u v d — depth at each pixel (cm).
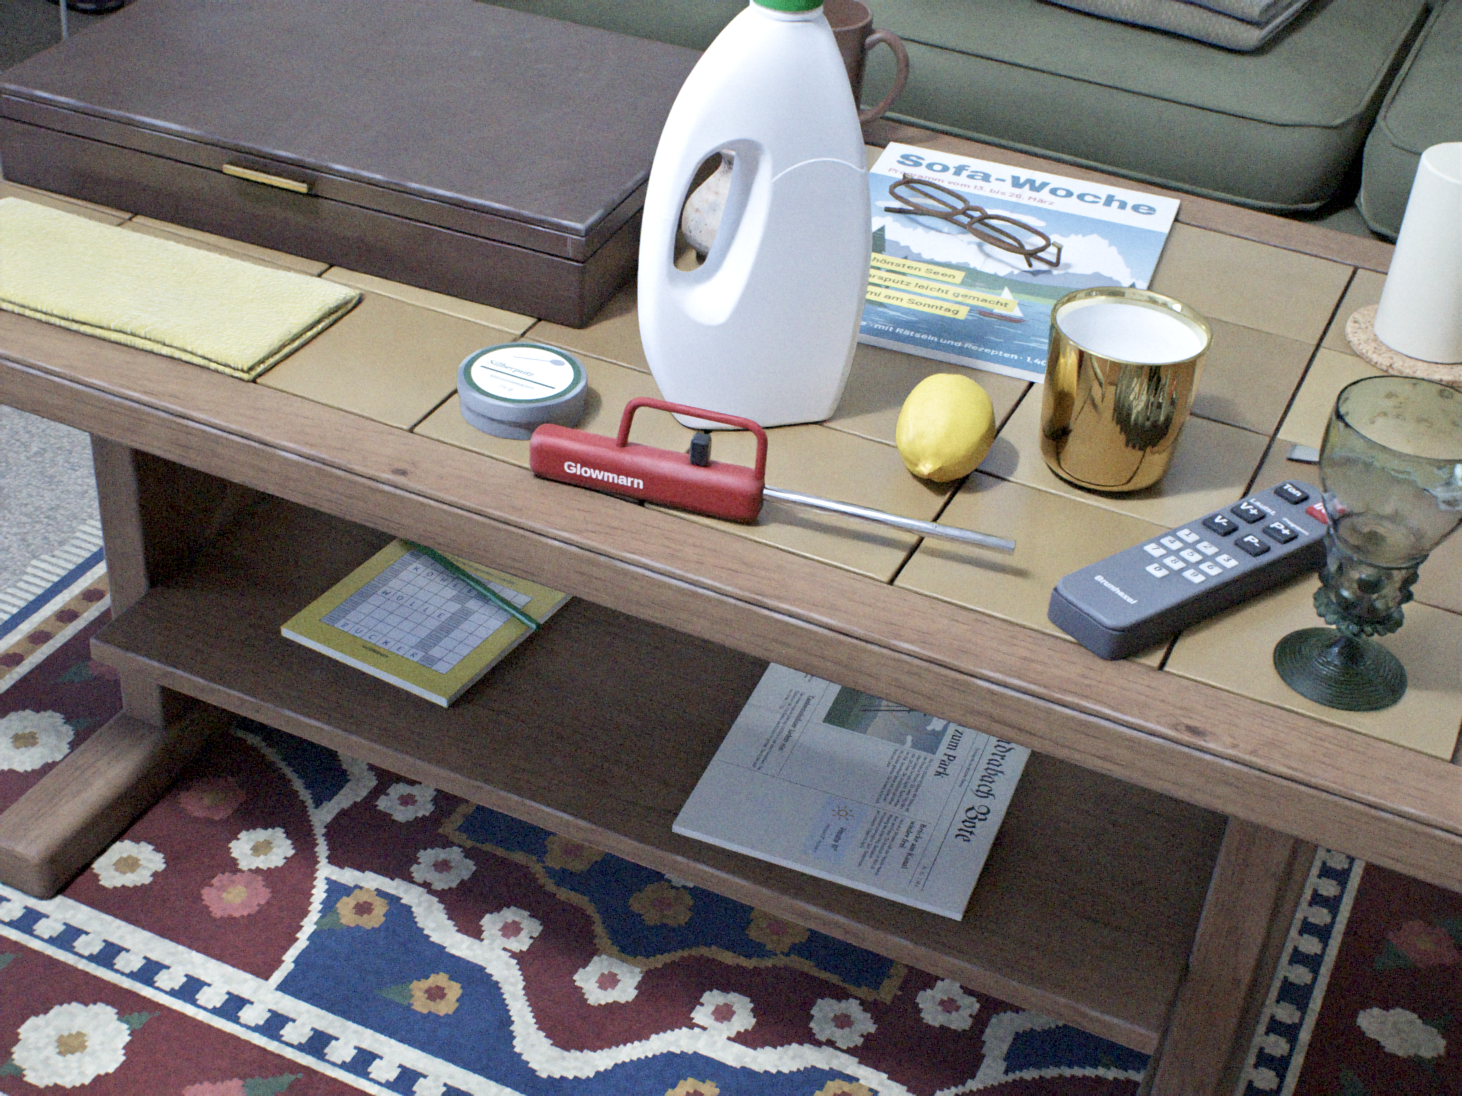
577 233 123.9
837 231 113.4
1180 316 116.3
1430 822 96.6
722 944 158.3
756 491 110.4
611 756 146.0
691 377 116.8
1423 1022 156.9
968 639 104.9
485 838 165.9
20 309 124.0
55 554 193.1
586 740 147.2
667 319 114.7
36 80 134.8
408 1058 147.2
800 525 112.2
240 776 169.7
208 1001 150.2
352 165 128.0
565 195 126.7
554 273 126.1
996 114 204.1
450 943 156.4
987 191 146.4
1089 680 102.9
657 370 117.0
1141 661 104.7
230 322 123.2
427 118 134.3
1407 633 108.1
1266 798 99.8
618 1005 152.6
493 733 147.1
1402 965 161.6
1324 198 199.5
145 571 157.1
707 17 211.6
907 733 149.4
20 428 210.2
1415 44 211.5
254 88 136.2
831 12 150.9
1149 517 115.3
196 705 168.9
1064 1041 152.8
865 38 146.5
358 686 150.3
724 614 108.1
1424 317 129.0
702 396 117.6
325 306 125.4
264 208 131.6
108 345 122.2
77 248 129.5
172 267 128.4
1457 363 130.8
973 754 148.0
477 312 128.6
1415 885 169.0
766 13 106.5
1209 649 105.8
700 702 151.5
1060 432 115.3
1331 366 130.7
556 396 116.8
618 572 109.7
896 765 146.5
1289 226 146.6
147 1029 147.7
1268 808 100.0
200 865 161.2
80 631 183.5
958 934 134.3
